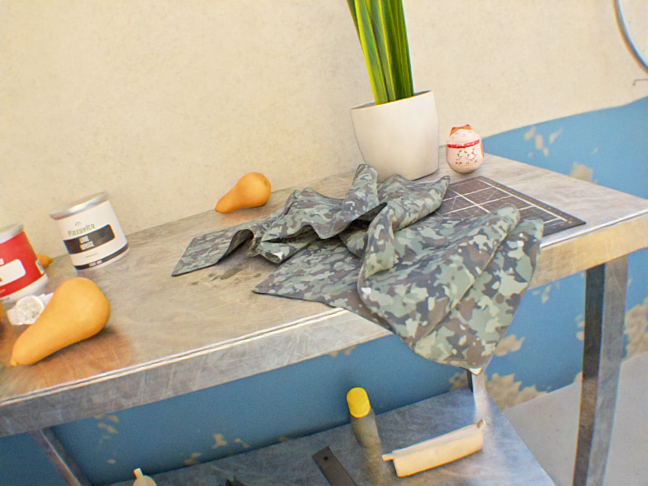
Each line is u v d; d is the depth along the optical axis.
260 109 0.832
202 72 0.792
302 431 1.123
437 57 0.845
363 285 0.374
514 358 1.148
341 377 1.078
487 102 0.892
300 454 1.020
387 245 0.385
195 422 1.063
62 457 0.962
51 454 0.946
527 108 0.909
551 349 1.160
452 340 0.352
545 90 0.901
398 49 0.656
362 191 0.519
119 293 0.540
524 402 1.217
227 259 0.557
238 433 1.095
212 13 0.758
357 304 0.366
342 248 0.487
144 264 0.632
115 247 0.694
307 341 0.374
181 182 0.857
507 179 0.577
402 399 1.135
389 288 0.363
